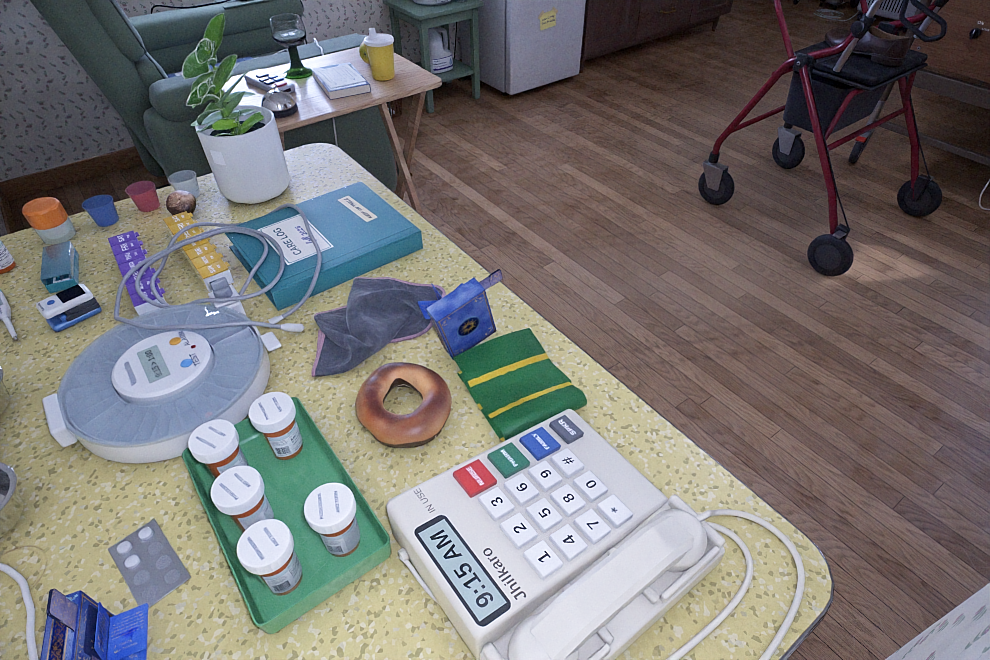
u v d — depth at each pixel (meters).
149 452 0.606
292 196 1.005
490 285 0.698
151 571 0.536
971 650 0.300
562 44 3.048
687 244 2.158
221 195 1.008
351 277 0.839
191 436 0.557
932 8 1.910
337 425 0.655
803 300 1.930
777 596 0.518
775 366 1.720
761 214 2.299
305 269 0.805
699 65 3.434
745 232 2.211
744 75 3.320
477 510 0.518
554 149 2.696
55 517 0.577
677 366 1.722
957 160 2.600
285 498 0.587
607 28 3.227
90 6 1.515
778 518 0.572
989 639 0.289
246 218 0.956
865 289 1.968
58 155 2.423
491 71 3.079
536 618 0.443
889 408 1.606
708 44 3.689
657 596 0.477
